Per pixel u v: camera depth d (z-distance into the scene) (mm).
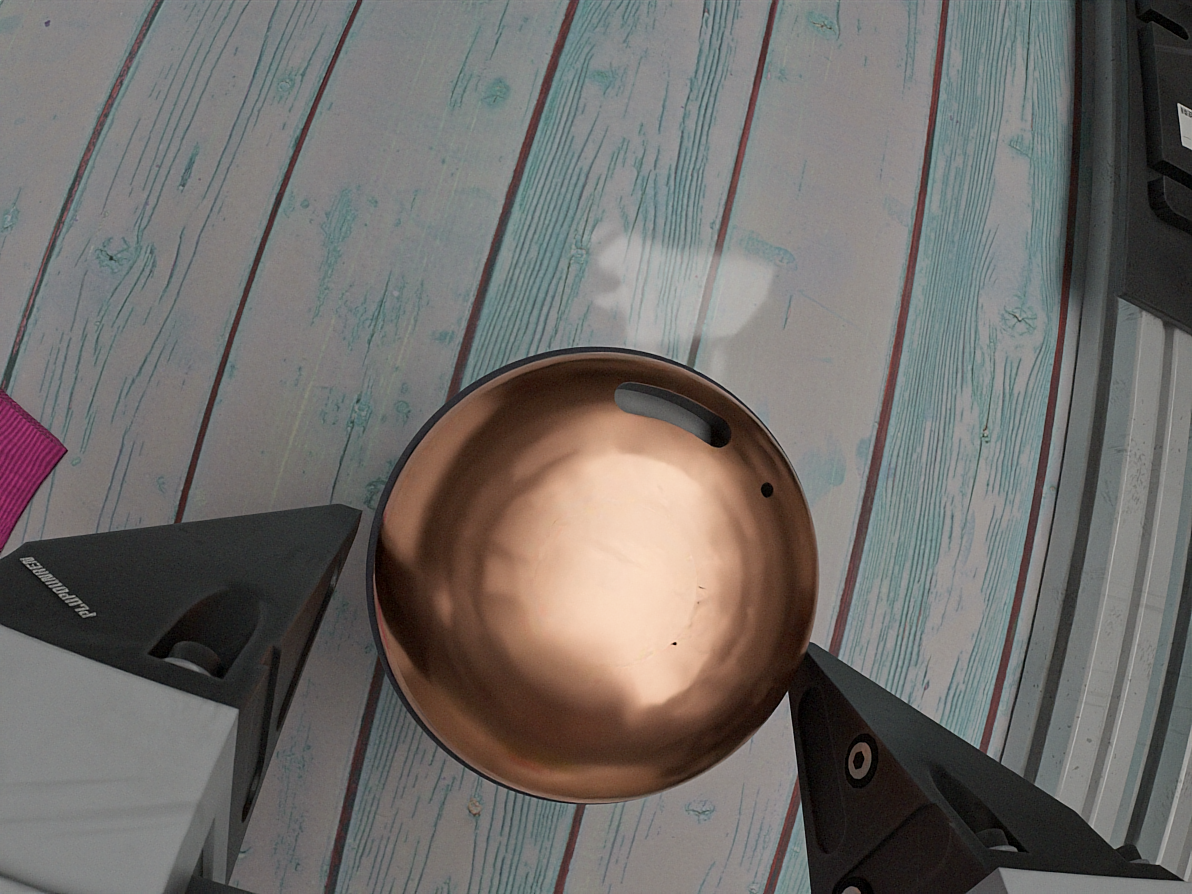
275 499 268
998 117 335
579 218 294
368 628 270
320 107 279
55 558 73
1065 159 341
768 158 310
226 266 269
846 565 304
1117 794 277
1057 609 305
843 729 116
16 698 52
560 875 276
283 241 274
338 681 267
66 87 261
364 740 267
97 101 263
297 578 92
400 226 282
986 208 329
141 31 268
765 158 310
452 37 290
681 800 286
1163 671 314
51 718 53
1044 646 306
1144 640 284
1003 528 319
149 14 269
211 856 65
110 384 259
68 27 262
